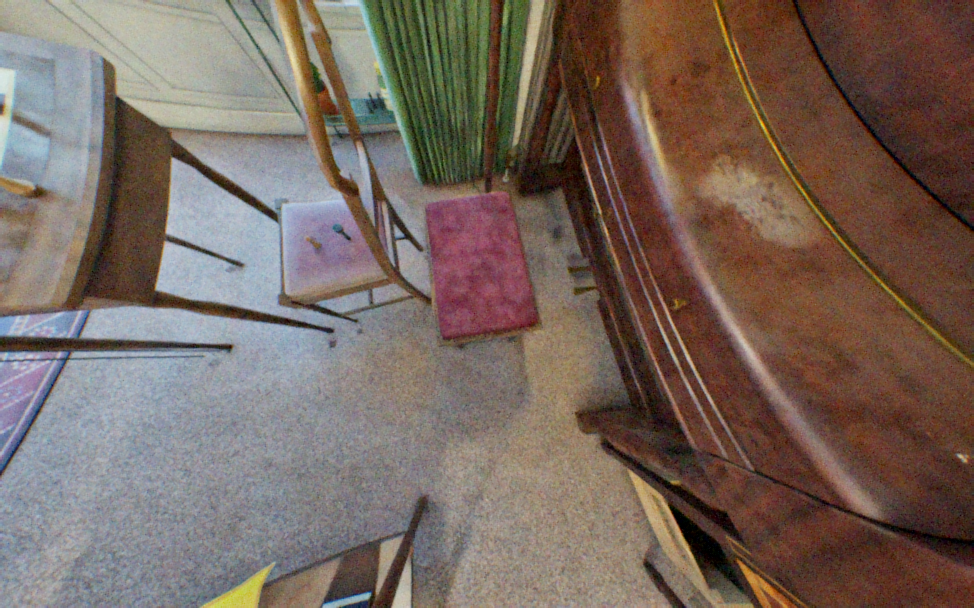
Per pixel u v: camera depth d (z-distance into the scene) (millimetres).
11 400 1139
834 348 372
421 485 1009
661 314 493
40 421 1122
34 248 520
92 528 1028
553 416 1073
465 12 858
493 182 1436
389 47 895
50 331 1206
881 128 451
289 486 1024
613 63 565
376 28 829
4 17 1247
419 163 1277
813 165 447
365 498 1004
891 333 377
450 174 1400
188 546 997
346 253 810
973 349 371
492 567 945
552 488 1002
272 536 988
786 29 518
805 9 518
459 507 988
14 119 586
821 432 350
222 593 961
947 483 337
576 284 1248
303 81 350
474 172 1363
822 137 459
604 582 939
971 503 333
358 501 1002
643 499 970
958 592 310
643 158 496
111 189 580
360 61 1263
